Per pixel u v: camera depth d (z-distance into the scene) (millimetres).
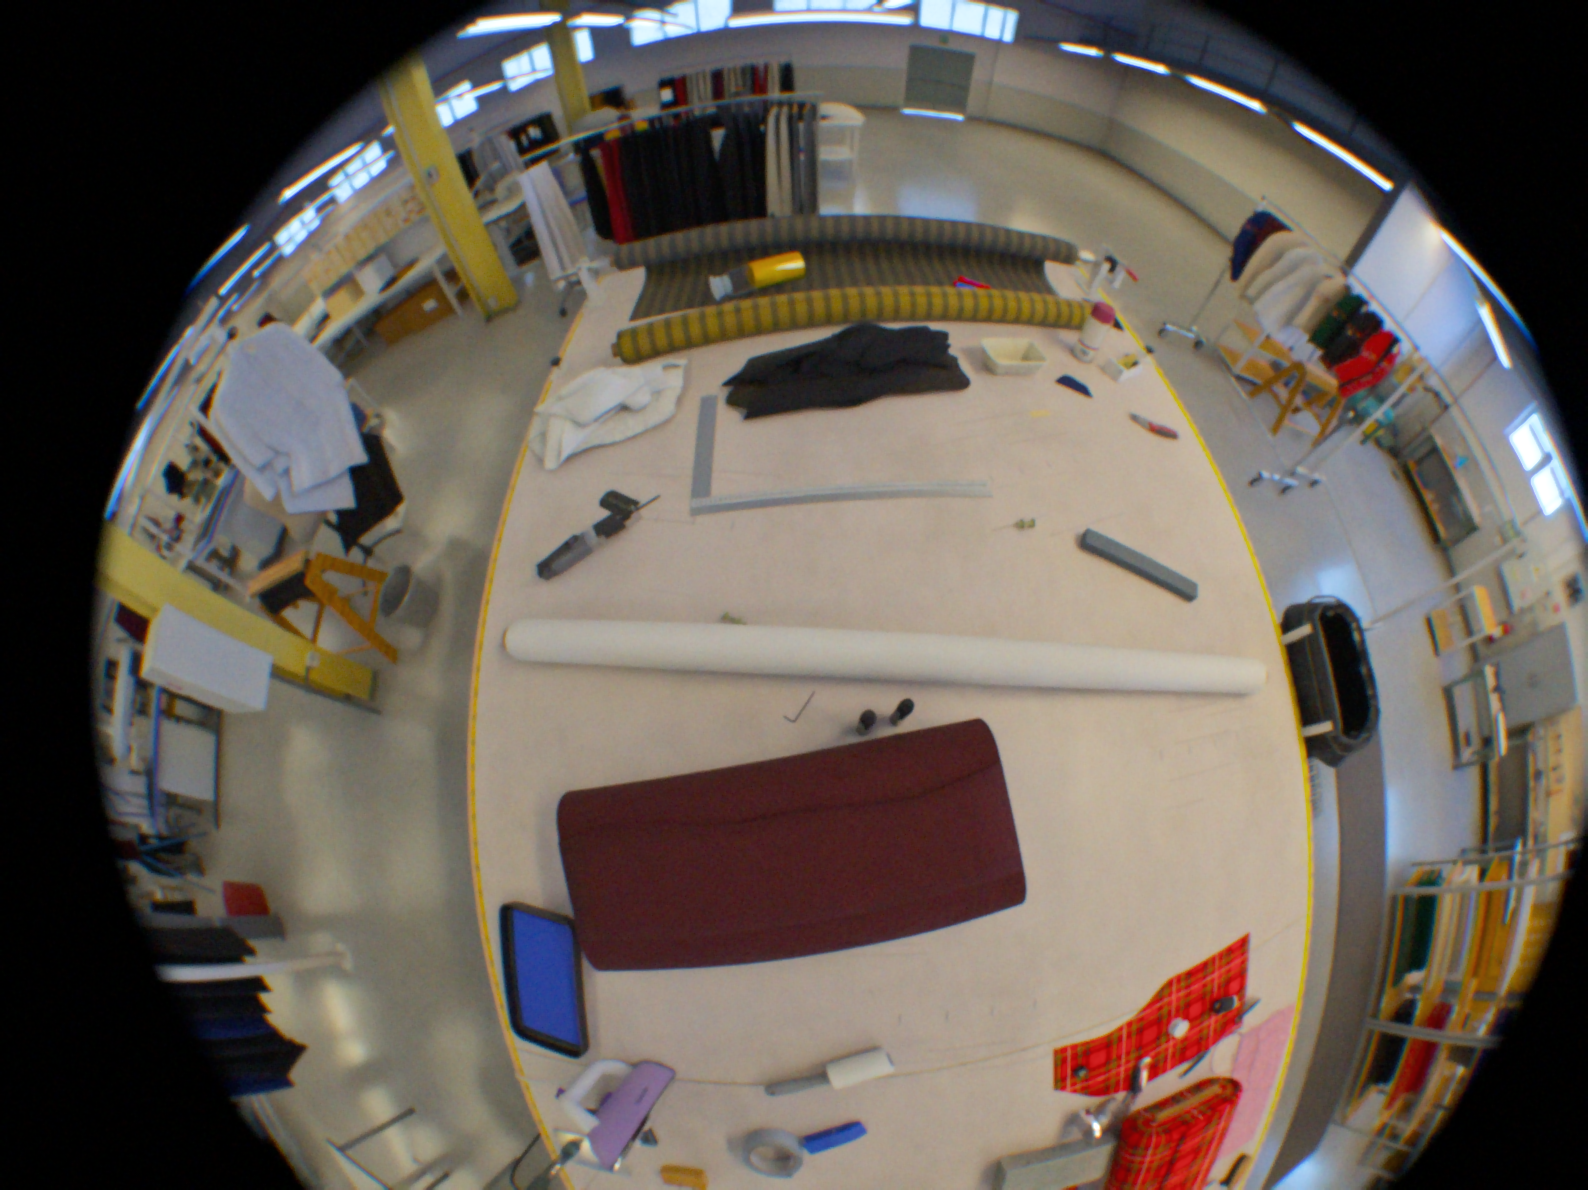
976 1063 619
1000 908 610
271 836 1296
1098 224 3285
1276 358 2118
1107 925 693
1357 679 839
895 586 855
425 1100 993
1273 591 1936
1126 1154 455
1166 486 962
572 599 833
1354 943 1336
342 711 1591
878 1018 648
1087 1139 503
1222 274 1780
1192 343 2584
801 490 903
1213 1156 380
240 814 1268
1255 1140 450
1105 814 750
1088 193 3779
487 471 1994
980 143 4363
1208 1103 466
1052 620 848
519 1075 550
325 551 1869
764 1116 577
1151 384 1082
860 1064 585
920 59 3881
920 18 2613
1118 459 974
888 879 599
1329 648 969
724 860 598
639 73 3368
